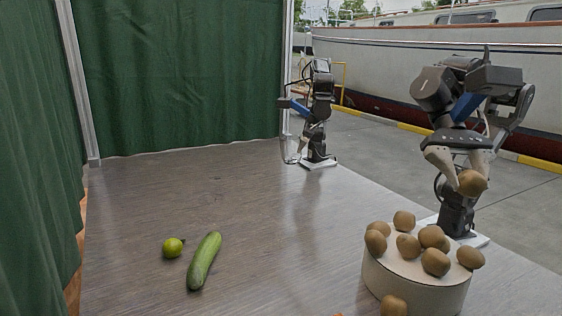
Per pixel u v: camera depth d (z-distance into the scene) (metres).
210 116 1.470
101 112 1.228
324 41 7.746
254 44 1.461
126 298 0.582
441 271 0.534
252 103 1.555
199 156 1.351
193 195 0.995
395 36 5.127
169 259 0.693
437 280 0.543
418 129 4.994
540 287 0.653
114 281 0.622
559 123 3.409
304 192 1.048
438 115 0.586
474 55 4.004
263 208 0.931
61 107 0.850
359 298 0.604
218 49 1.383
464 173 0.516
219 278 0.642
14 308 0.311
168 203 0.938
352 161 3.608
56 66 0.943
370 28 5.675
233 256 0.711
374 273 0.601
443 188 0.785
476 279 0.669
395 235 0.673
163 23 1.244
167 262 0.683
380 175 3.225
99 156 1.241
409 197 2.753
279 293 0.609
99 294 0.589
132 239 0.758
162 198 0.967
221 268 0.671
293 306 0.579
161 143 1.383
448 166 0.524
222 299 0.589
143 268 0.662
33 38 0.624
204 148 1.460
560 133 3.450
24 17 0.600
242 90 1.507
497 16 4.308
